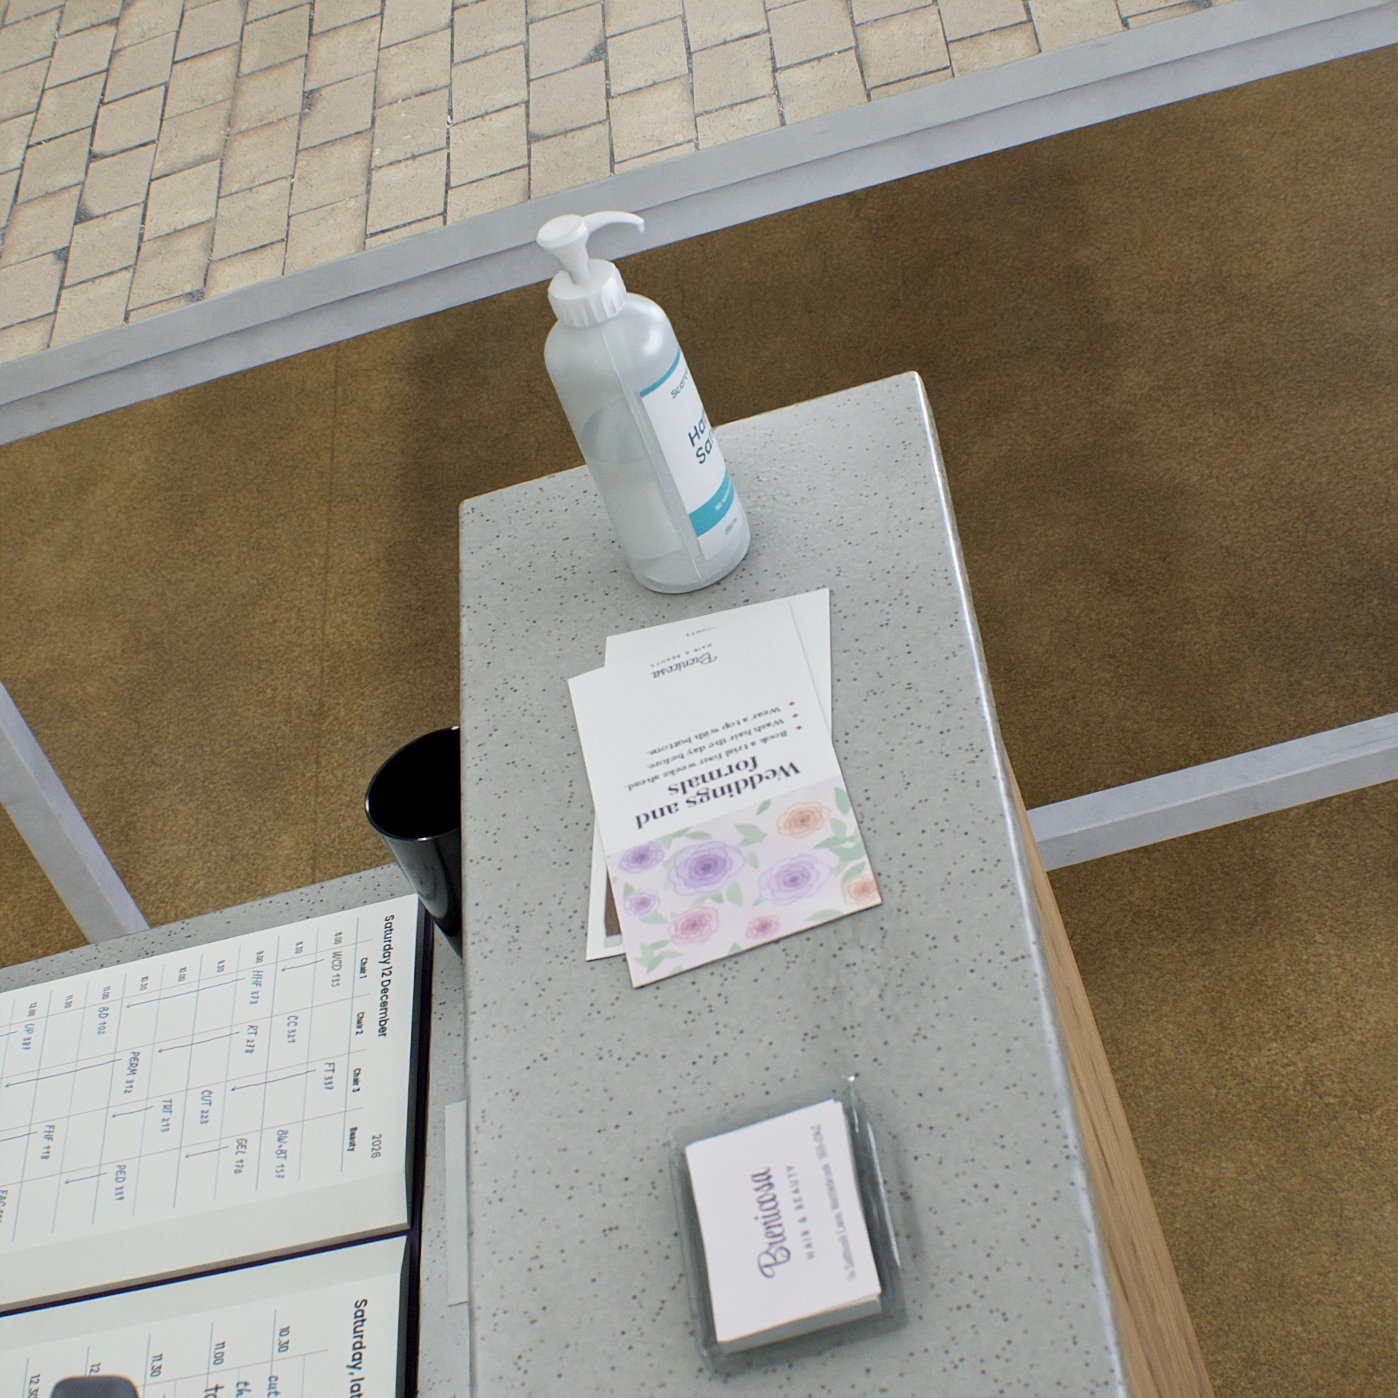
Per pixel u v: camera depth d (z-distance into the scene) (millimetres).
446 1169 1411
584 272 1258
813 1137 1076
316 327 2029
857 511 1347
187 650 3264
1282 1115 2377
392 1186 1399
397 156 2059
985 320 3265
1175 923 2560
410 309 2024
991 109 1936
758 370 3322
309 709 3125
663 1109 1125
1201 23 1901
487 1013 1189
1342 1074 2388
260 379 3618
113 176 2169
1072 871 2640
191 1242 1412
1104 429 3069
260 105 2178
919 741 1228
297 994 1509
